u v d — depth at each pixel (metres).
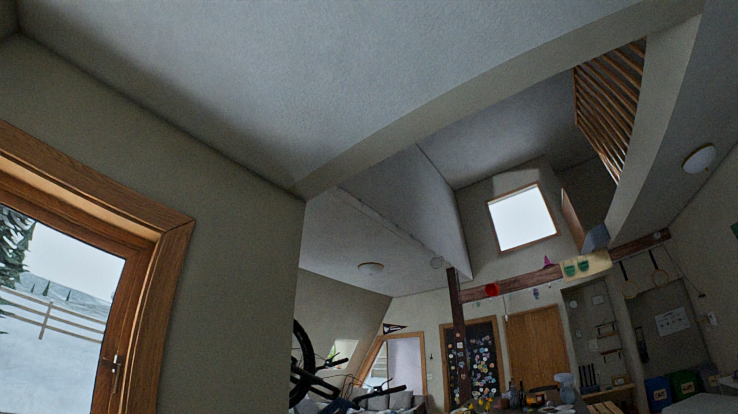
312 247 2.999
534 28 0.552
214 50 0.629
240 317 0.862
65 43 0.439
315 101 0.838
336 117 0.904
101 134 0.600
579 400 1.470
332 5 0.552
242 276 0.935
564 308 3.136
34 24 0.340
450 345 4.150
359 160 1.110
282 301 1.044
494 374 3.412
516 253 4.066
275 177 1.200
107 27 0.458
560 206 3.792
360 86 0.790
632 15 0.410
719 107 0.538
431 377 4.071
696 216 1.246
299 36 0.628
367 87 0.793
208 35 0.582
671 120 0.696
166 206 0.751
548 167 4.194
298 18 0.579
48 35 0.390
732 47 0.323
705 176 0.993
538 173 4.305
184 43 0.586
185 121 0.858
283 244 1.164
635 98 0.945
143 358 0.523
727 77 0.415
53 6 0.329
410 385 4.273
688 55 0.433
